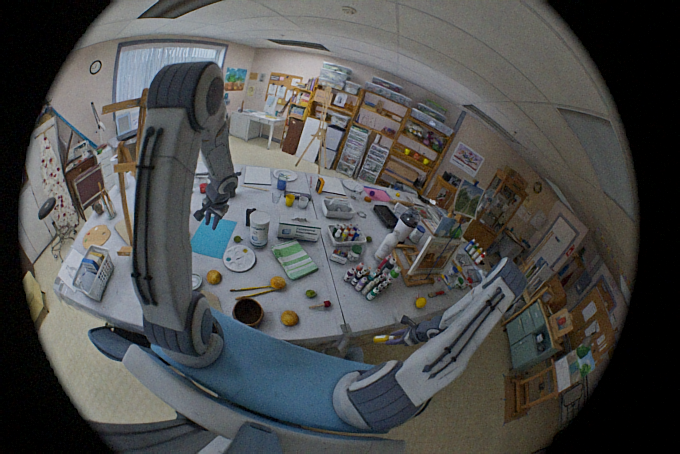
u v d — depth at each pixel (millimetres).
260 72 3472
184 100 134
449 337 226
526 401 810
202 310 229
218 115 237
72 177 701
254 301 727
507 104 1081
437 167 3268
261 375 282
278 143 4379
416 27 777
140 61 1099
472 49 659
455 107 2731
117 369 492
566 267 1785
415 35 914
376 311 941
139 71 1209
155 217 152
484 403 996
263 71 3444
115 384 389
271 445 94
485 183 3179
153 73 1479
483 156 2927
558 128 589
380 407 188
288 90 3582
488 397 1050
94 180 855
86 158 863
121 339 419
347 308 911
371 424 186
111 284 488
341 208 1484
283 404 249
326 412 255
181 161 166
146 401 479
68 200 710
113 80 842
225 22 1241
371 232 1458
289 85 3513
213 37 1920
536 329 1244
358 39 1518
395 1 542
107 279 480
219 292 756
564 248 1914
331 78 2958
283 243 1081
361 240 1349
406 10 603
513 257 3169
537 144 1264
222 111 248
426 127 2988
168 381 154
